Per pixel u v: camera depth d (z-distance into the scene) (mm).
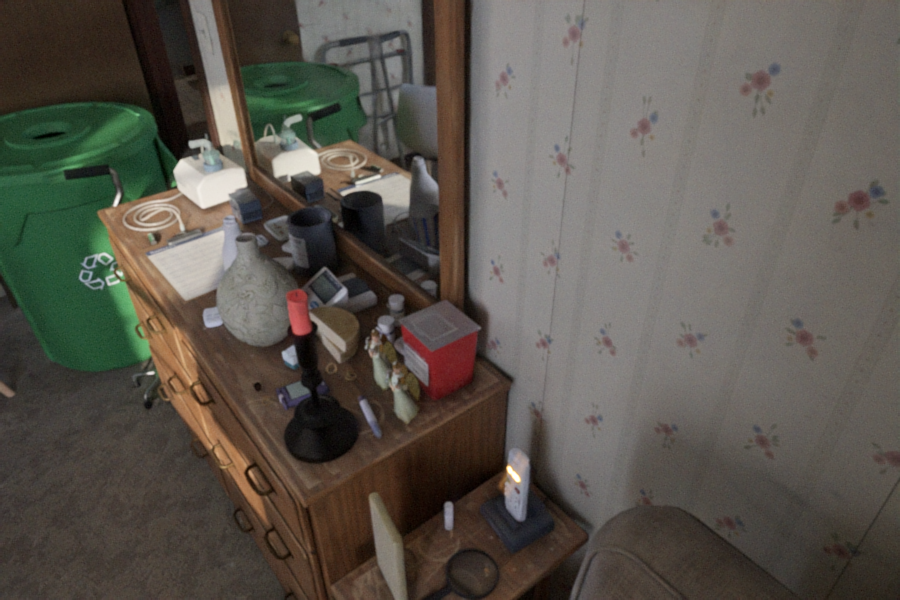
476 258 1227
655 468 1036
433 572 1148
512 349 1243
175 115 2944
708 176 765
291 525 1194
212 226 1783
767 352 789
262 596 1743
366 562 1168
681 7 714
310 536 1155
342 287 1416
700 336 864
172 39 5499
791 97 656
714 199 770
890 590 774
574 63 864
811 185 672
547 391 1201
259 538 1644
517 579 1135
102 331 2383
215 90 2080
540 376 1201
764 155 701
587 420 1135
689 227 813
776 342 774
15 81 2463
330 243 1547
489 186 1112
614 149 863
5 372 2502
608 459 1128
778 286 745
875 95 595
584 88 866
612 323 992
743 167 725
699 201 788
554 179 977
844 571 817
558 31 865
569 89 887
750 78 682
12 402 2367
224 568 1812
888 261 639
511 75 968
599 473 1165
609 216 915
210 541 1883
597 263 969
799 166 675
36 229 2099
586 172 919
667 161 803
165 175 2449
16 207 2030
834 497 789
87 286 2263
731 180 743
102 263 2244
